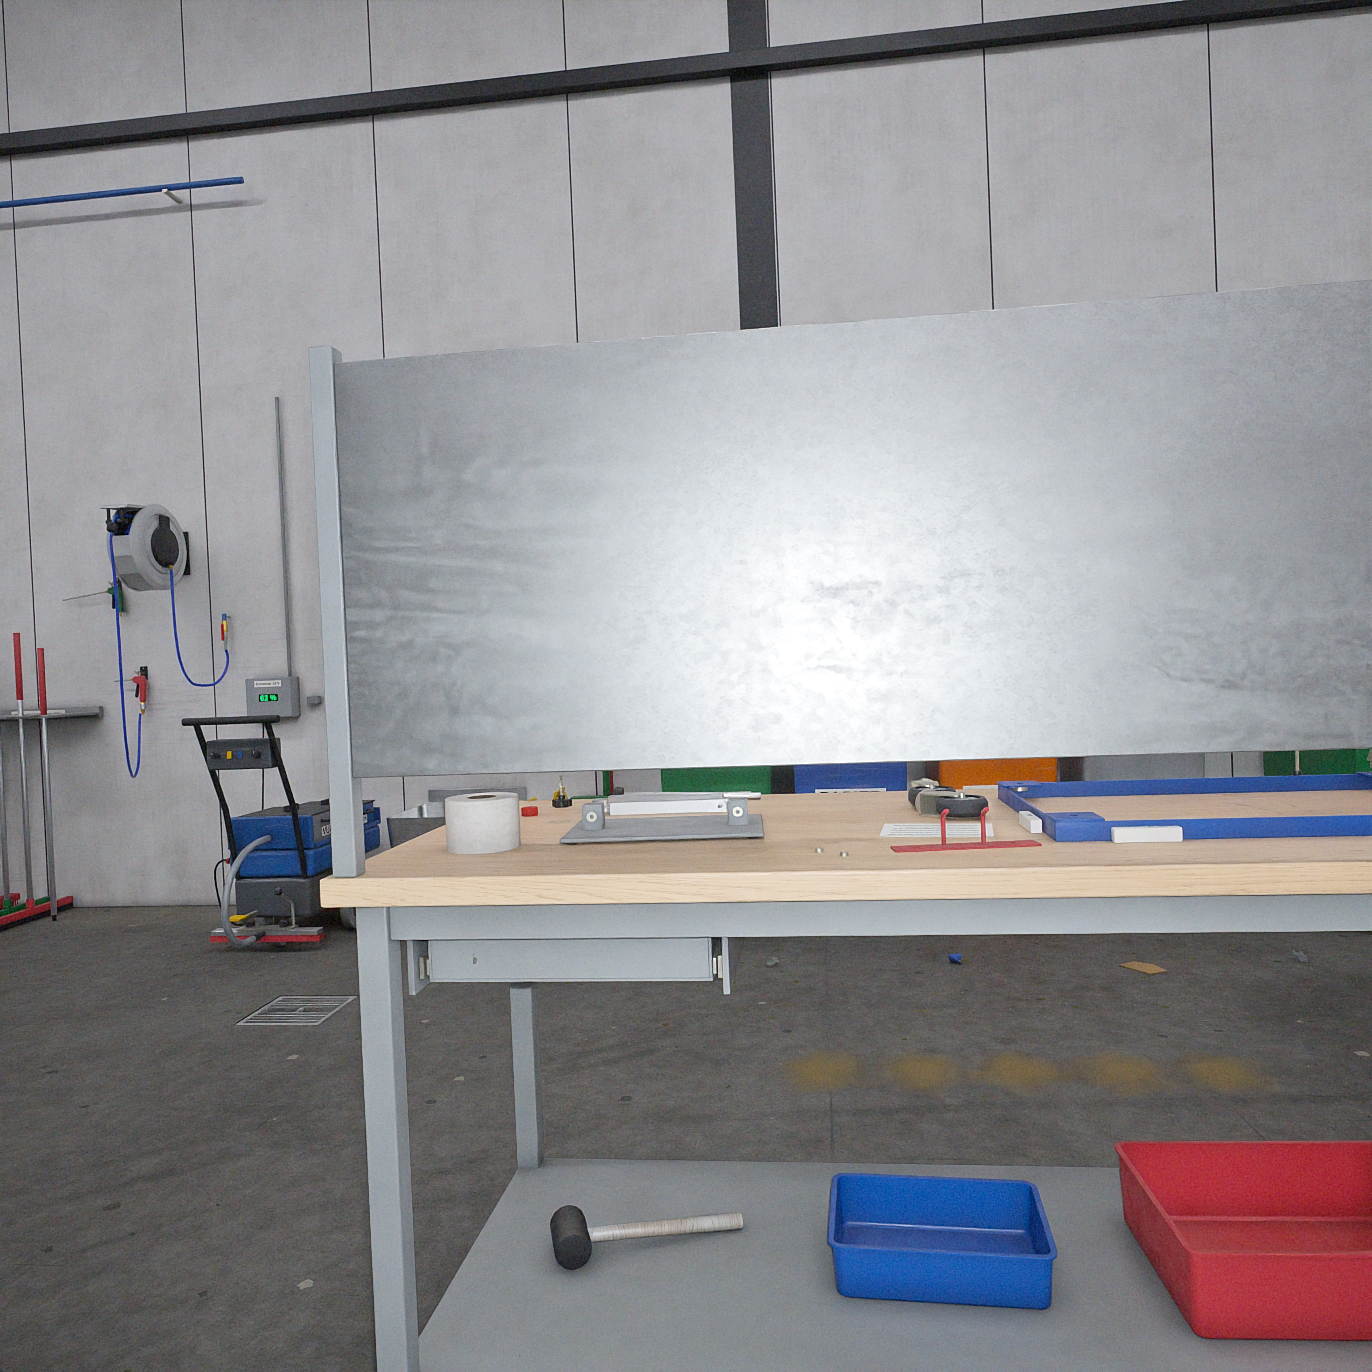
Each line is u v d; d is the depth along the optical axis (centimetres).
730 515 117.8
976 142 473.4
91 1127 263.6
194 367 521.0
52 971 412.8
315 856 433.2
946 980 354.6
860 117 479.3
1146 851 120.2
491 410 120.9
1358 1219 158.4
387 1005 126.3
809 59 475.2
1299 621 110.8
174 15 518.3
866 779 423.1
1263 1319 132.0
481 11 499.6
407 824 456.4
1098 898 116.8
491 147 500.4
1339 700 110.5
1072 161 468.6
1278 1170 159.7
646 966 128.4
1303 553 110.6
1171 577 112.3
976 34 466.1
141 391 524.7
